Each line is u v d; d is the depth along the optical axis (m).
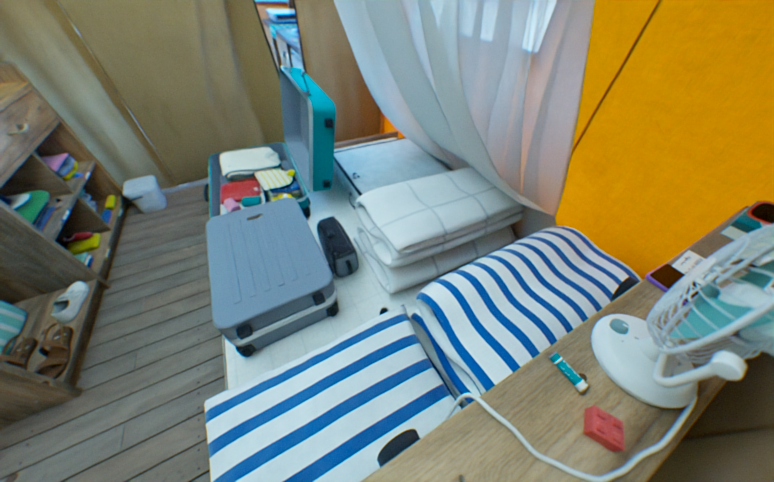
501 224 1.076
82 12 1.457
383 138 2.105
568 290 0.753
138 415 1.104
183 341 1.326
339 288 1.076
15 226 1.146
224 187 1.385
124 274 1.601
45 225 1.320
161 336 1.340
